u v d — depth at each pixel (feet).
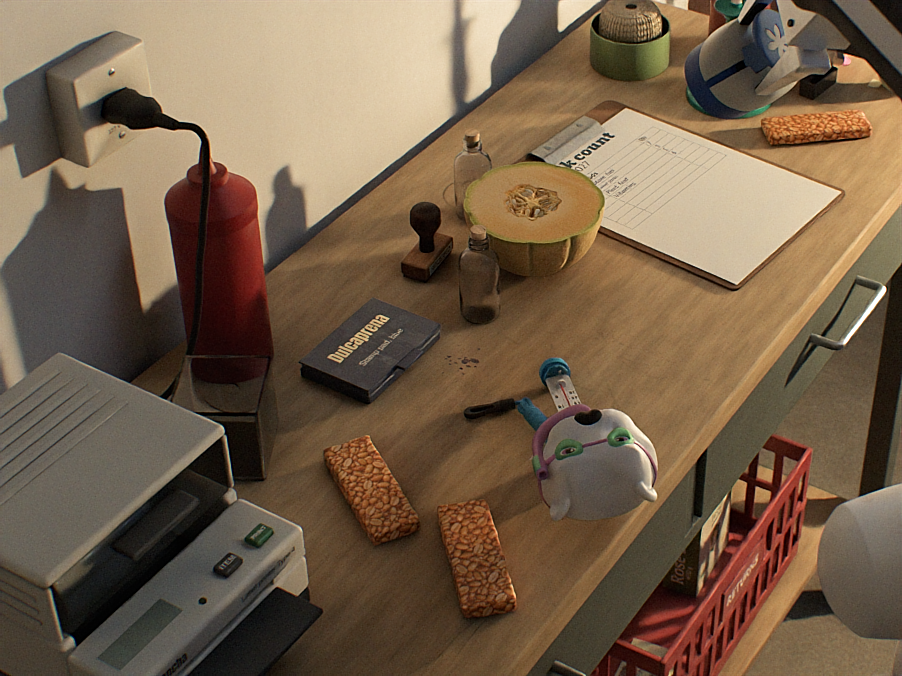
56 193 4.703
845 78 6.696
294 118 5.570
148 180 5.027
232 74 5.214
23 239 4.647
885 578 3.752
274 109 5.459
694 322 5.433
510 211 5.498
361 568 4.559
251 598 4.171
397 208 5.936
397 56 5.991
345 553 4.603
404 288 5.564
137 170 4.970
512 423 5.035
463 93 6.475
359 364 5.153
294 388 5.153
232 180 4.883
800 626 8.118
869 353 9.786
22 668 4.094
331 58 5.645
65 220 4.769
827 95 6.588
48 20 4.470
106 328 5.074
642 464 4.494
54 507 3.993
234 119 5.294
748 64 4.599
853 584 3.796
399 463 4.891
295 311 5.459
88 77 4.515
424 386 5.167
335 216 5.969
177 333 5.386
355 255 5.709
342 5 5.604
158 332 5.299
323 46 5.584
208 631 4.047
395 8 5.884
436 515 4.723
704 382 5.195
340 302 5.500
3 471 4.090
